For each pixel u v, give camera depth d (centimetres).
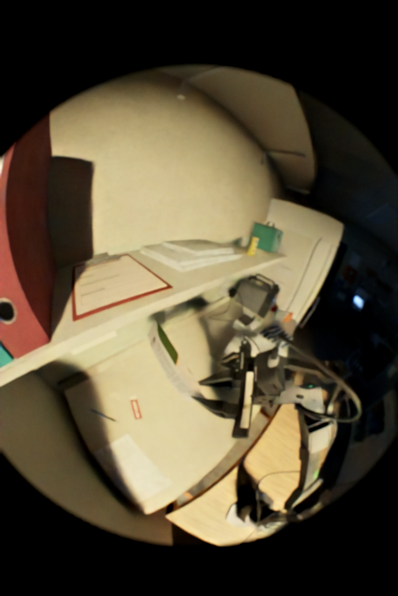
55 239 21.5
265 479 21.8
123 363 58.9
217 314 100.4
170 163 30.3
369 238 130.2
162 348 25.7
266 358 14.2
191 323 89.6
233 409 17.1
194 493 43.1
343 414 83.8
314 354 186.5
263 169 61.3
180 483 20.9
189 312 86.8
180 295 23.0
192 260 31.3
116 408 41.0
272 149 43.8
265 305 97.5
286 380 16.8
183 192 40.9
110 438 30.2
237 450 80.6
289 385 15.8
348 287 205.7
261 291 96.2
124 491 13.4
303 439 11.3
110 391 46.1
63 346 11.3
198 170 38.1
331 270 261.8
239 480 23.8
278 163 58.9
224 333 85.9
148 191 32.7
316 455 8.0
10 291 5.1
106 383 48.5
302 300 100.5
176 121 18.6
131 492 13.9
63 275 22.9
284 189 98.5
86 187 20.0
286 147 35.2
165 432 37.6
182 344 74.8
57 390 36.3
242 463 30.7
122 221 33.2
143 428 37.2
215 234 66.4
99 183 21.8
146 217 37.9
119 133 14.1
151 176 30.0
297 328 243.9
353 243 174.1
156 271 28.4
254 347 78.6
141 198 32.8
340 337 232.7
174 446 33.4
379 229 81.3
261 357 14.8
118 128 12.6
